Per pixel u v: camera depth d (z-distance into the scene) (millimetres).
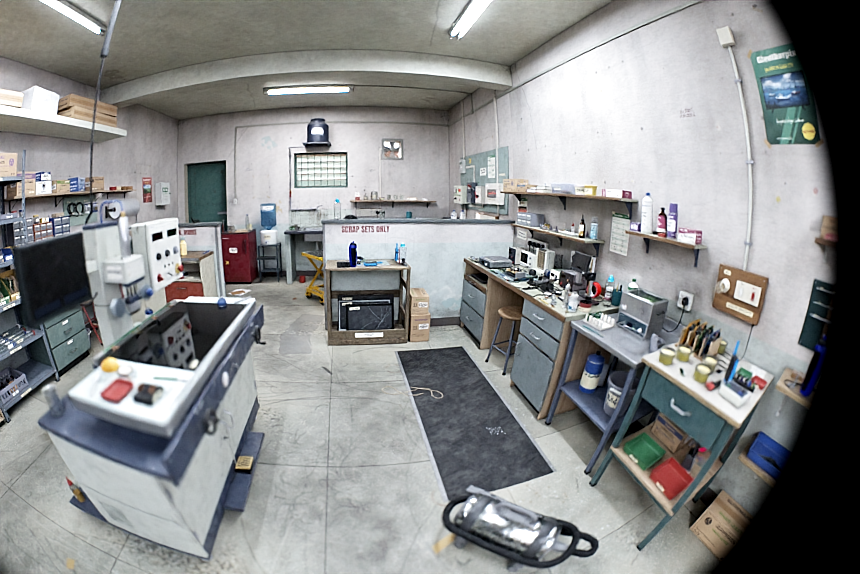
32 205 1970
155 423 674
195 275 3123
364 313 3196
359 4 2004
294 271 5511
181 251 2995
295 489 1322
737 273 644
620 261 1676
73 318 2158
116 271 1080
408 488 1324
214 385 1027
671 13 722
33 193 1821
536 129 2675
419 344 3050
